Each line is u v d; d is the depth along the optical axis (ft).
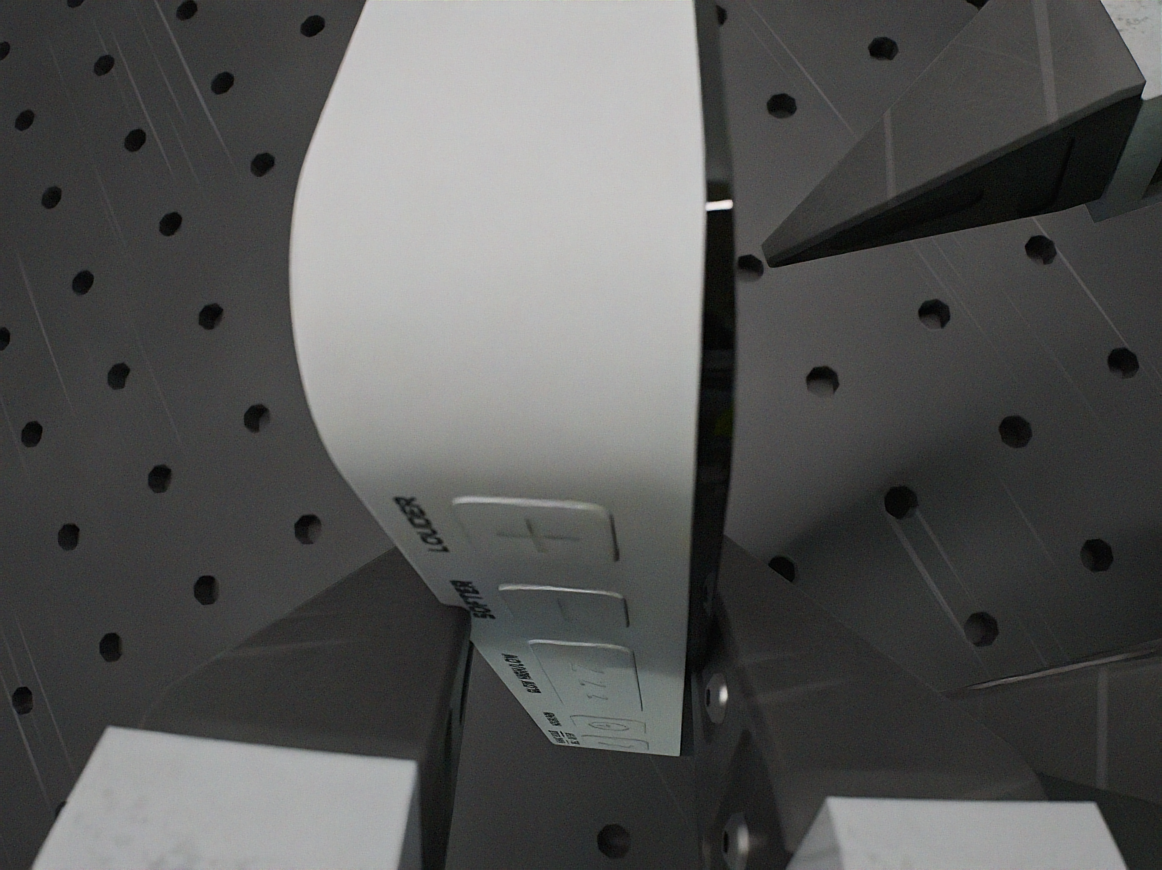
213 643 1.008
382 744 0.216
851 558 0.913
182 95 1.173
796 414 0.952
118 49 1.211
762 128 1.024
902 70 1.011
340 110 0.193
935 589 0.893
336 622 0.272
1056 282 0.933
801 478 0.938
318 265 0.177
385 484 0.207
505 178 0.173
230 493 1.042
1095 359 0.910
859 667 0.277
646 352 0.167
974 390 0.926
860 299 0.966
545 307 0.169
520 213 0.170
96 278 1.136
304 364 0.183
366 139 0.185
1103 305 0.920
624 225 0.165
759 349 0.973
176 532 1.044
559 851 0.902
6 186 1.196
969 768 0.227
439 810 0.237
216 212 1.124
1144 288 0.916
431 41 0.205
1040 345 0.923
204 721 0.215
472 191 0.173
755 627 0.298
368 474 0.203
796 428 0.950
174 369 1.088
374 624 0.274
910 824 0.178
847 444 0.937
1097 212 0.443
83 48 1.224
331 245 0.177
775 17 1.051
